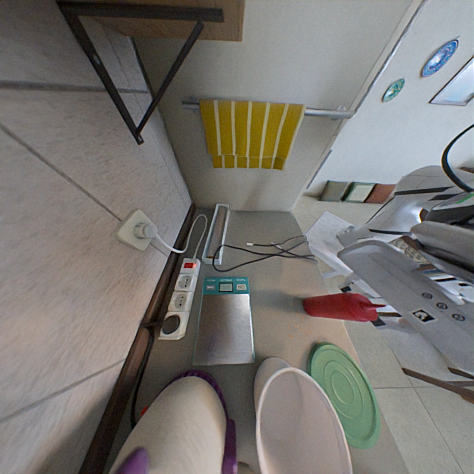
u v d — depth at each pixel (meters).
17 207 0.109
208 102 0.256
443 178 0.306
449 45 0.928
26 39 0.109
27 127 0.113
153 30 0.179
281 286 0.370
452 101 1.181
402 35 0.222
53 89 0.129
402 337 0.950
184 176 0.452
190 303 0.322
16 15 0.103
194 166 0.419
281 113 0.267
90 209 0.167
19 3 0.104
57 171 0.135
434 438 0.656
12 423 0.109
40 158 0.122
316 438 0.180
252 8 0.189
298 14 0.192
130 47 0.216
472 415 0.709
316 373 0.246
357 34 0.205
